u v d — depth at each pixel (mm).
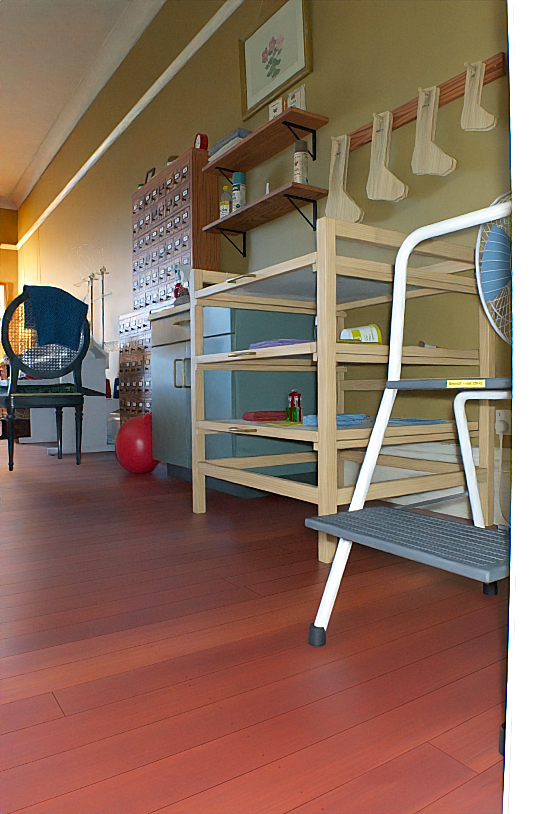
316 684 824
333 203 2327
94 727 716
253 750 669
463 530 830
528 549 516
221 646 951
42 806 571
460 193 1881
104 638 982
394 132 2116
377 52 2173
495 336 1789
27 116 5671
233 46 3069
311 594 1194
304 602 1149
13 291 8263
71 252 5847
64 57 4654
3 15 4077
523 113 507
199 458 1990
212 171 2969
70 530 1754
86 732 704
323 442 1403
